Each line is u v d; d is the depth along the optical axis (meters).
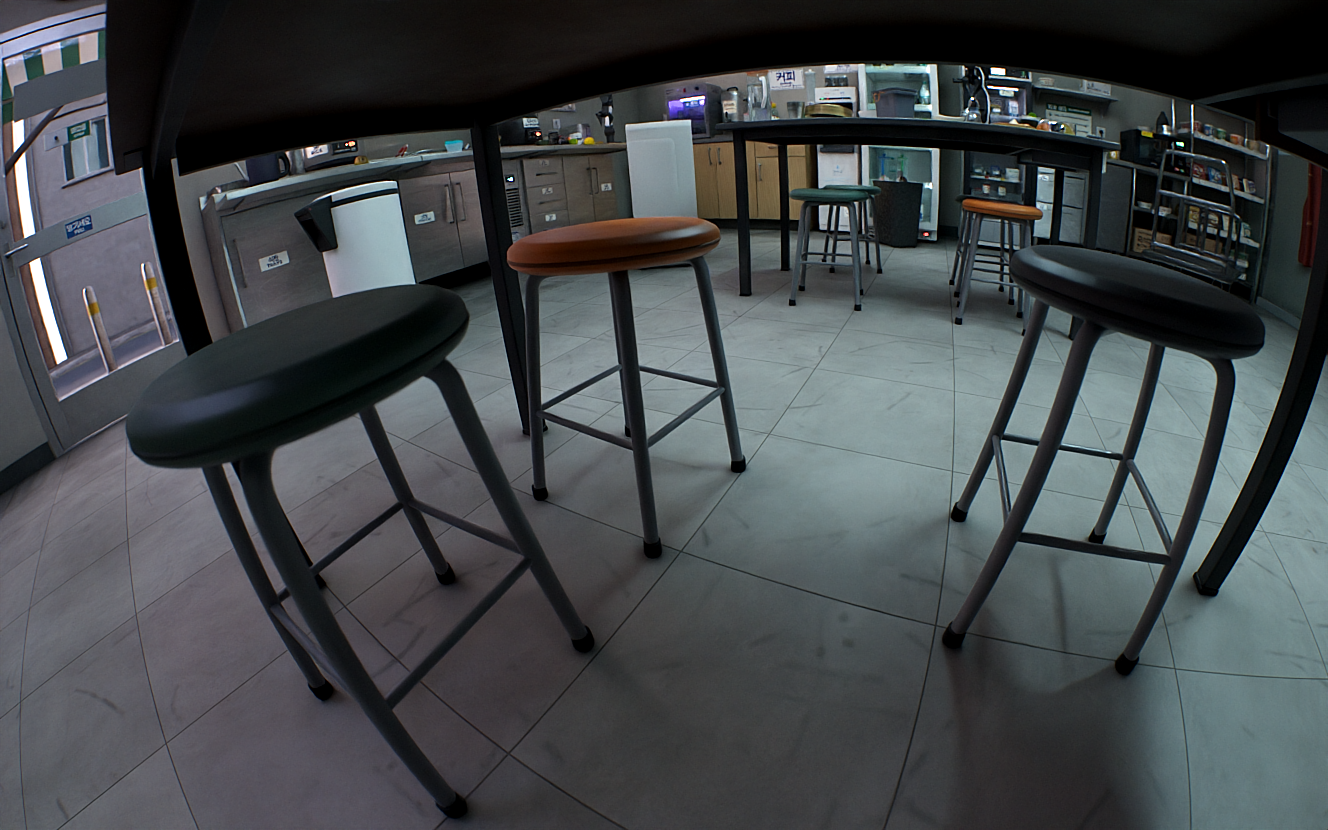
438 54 0.441
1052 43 0.339
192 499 0.919
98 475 1.042
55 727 0.258
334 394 0.248
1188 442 0.762
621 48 0.549
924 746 0.399
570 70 0.640
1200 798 0.184
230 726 0.409
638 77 0.634
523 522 0.479
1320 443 0.553
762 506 0.827
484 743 0.456
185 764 0.331
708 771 0.421
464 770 0.421
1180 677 0.332
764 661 0.546
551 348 1.684
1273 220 1.633
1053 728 0.362
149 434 0.198
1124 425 0.884
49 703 0.288
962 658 0.490
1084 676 0.404
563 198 3.523
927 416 1.044
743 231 1.991
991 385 1.154
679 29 0.482
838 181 3.760
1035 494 0.411
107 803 0.214
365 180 2.191
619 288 0.616
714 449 1.009
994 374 1.214
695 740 0.457
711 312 0.784
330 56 0.343
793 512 0.803
